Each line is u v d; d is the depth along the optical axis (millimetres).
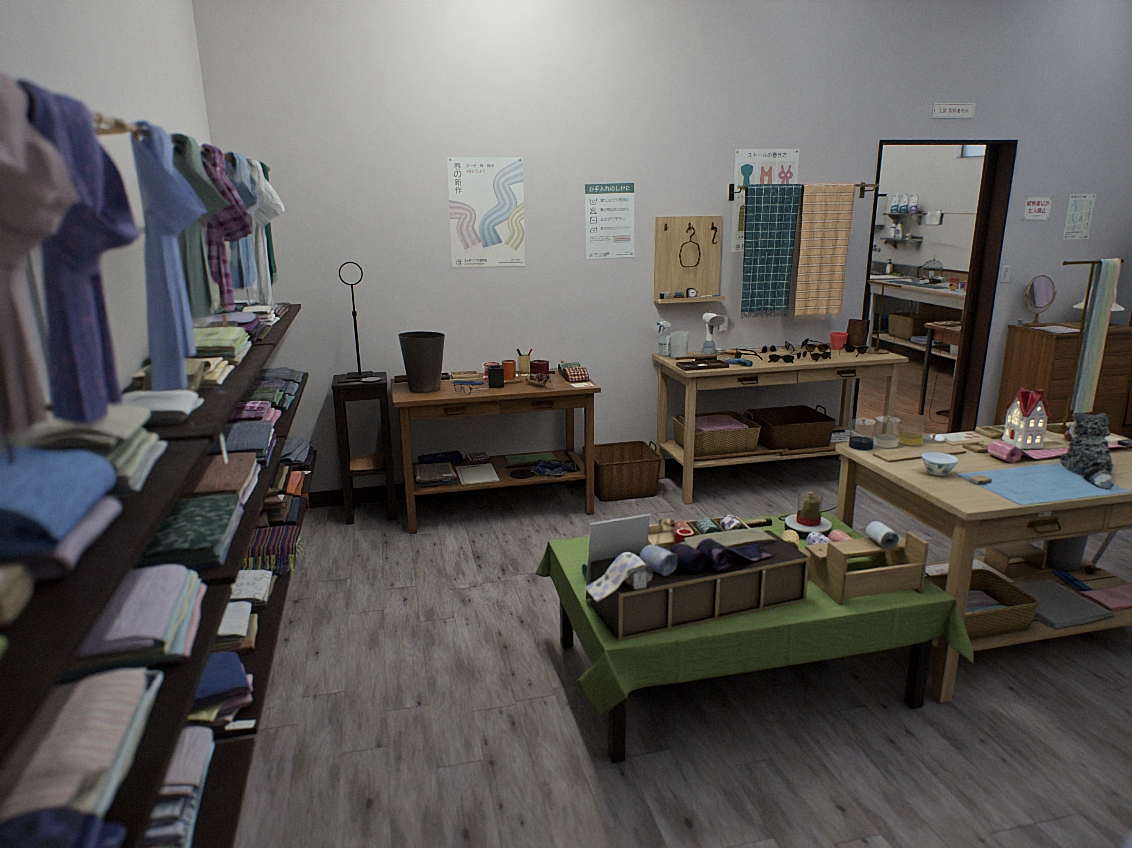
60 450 1404
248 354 2755
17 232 1013
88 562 1174
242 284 3081
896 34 4542
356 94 3972
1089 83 4922
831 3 4405
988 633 2787
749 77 4413
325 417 4389
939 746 2492
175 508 2167
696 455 4518
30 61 1836
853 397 5160
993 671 2876
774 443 4610
